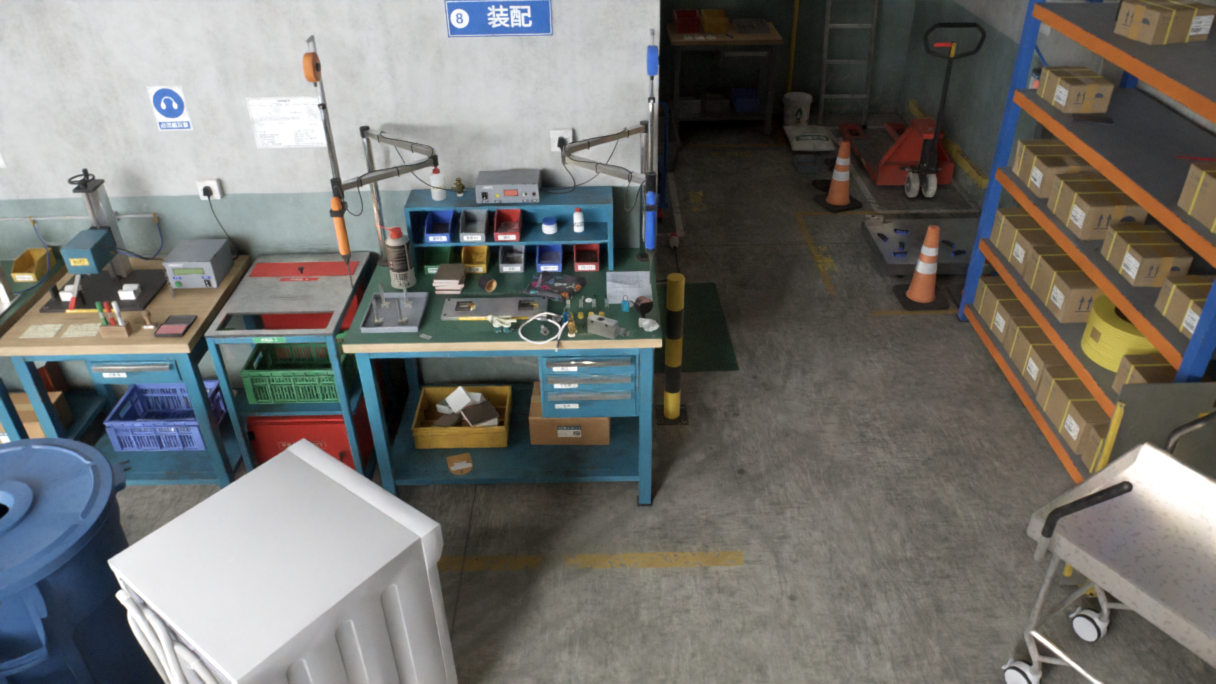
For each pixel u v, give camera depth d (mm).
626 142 3574
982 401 4281
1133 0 3436
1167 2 3405
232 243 3791
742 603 3272
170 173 3612
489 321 3336
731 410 4248
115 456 3764
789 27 7390
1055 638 3114
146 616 2242
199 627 2138
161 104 3450
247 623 2148
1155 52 3275
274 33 3315
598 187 3635
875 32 7421
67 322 3366
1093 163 3514
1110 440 2962
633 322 3318
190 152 3565
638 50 3374
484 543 3541
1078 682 2960
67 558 2387
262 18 3284
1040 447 3988
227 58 3362
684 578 3377
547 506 3714
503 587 3349
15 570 2312
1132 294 3333
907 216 6026
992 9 5845
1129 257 3400
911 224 5645
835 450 3992
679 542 3534
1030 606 3236
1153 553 2532
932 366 4534
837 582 3349
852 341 4738
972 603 3253
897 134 7113
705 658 3071
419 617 2505
